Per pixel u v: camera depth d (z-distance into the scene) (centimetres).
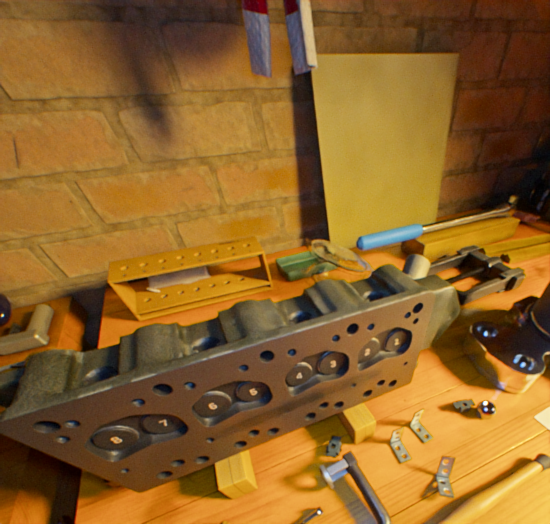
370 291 23.7
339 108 46.6
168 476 24.4
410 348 26.6
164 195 47.7
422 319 24.1
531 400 35.1
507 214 63.7
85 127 38.7
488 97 59.4
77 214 44.7
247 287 50.0
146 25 35.2
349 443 31.4
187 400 18.8
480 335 37.4
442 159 61.2
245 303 20.8
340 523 26.0
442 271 56.4
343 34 43.3
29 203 41.6
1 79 33.4
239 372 19.0
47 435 16.0
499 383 35.9
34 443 16.0
